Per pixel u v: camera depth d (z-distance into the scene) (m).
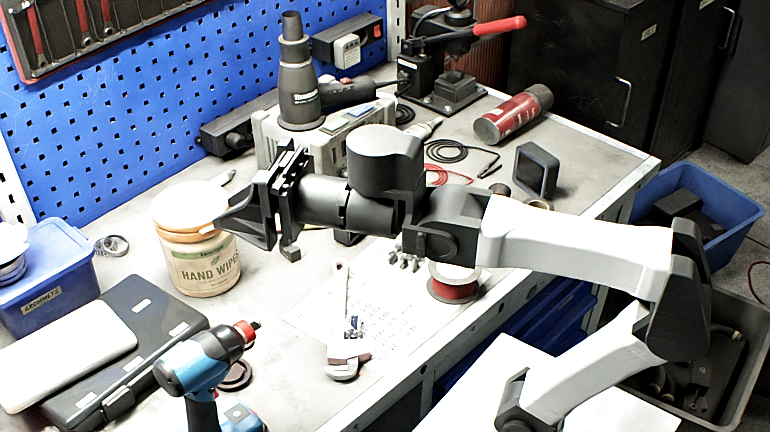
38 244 1.320
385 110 1.478
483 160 1.571
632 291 0.742
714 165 2.927
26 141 1.317
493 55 2.268
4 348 1.319
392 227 0.800
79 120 1.370
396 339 1.266
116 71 1.364
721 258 2.453
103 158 1.457
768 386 2.148
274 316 1.320
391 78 1.813
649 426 1.082
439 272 1.289
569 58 2.131
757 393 2.181
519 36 2.208
